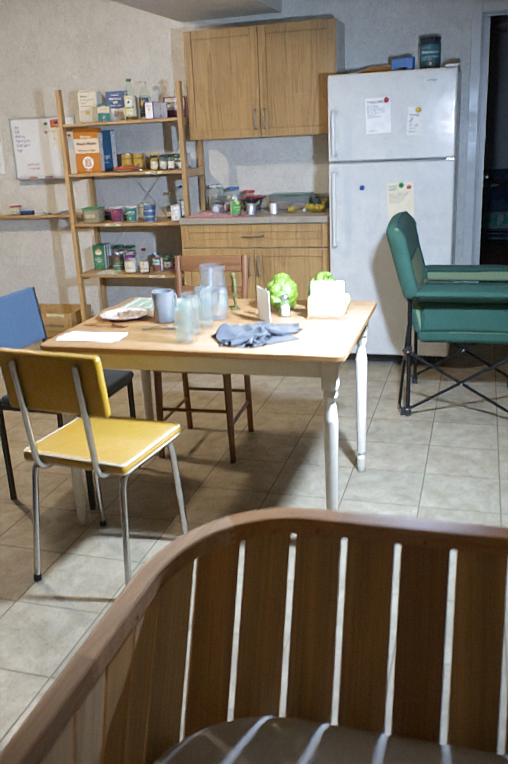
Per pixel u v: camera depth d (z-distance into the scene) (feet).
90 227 18.841
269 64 15.357
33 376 7.458
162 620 4.268
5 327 10.132
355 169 14.232
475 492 9.975
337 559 4.474
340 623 7.483
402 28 15.415
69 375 7.266
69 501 10.304
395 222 11.882
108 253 18.529
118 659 3.869
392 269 14.632
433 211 14.072
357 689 4.421
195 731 4.455
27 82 18.094
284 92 15.449
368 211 14.411
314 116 15.432
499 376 14.415
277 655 4.555
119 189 18.299
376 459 11.113
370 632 4.408
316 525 4.458
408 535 4.305
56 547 9.152
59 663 7.112
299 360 7.924
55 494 10.528
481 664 4.225
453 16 15.082
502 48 30.275
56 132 18.255
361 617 4.425
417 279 12.262
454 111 13.426
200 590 4.450
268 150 16.981
